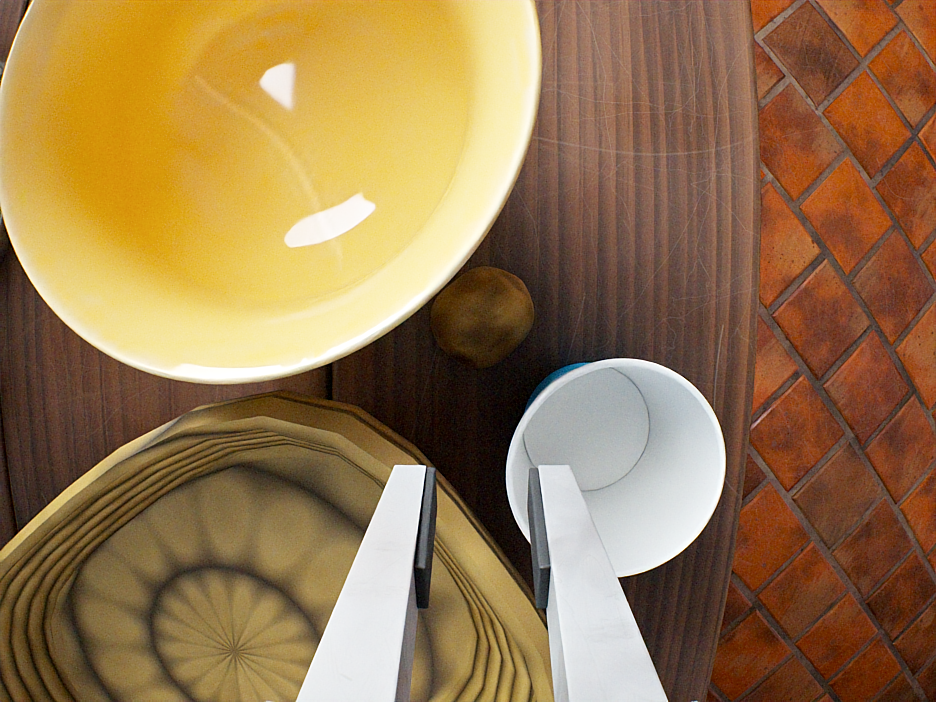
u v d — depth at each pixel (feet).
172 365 0.470
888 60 3.291
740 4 0.784
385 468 0.607
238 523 0.819
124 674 0.849
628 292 0.830
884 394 3.526
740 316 0.834
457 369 0.839
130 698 0.855
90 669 0.850
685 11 0.786
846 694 3.778
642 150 0.809
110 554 0.825
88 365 0.835
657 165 0.811
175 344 0.486
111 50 0.534
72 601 0.835
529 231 0.820
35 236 0.467
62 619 0.839
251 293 0.638
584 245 0.823
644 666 0.287
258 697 0.851
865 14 3.252
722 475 0.634
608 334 0.835
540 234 0.821
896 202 3.396
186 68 0.644
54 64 0.473
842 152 3.379
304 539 0.822
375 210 0.685
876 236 3.420
